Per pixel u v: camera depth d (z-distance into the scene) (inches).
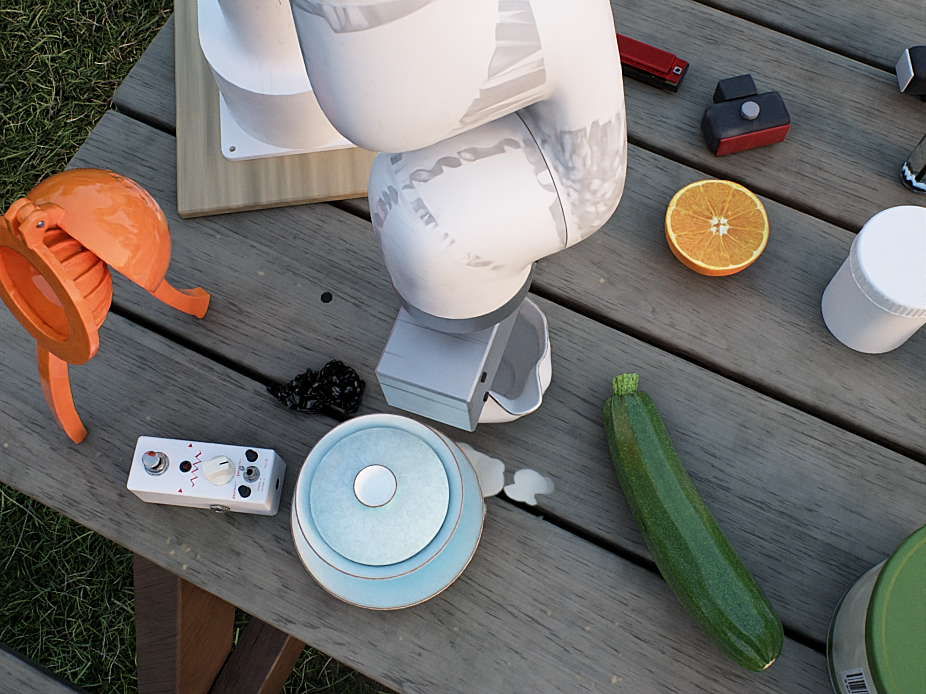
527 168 18.07
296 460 27.31
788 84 31.20
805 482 26.70
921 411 27.31
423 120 15.77
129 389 28.17
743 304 28.58
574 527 27.00
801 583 25.77
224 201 29.76
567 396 27.74
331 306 28.90
